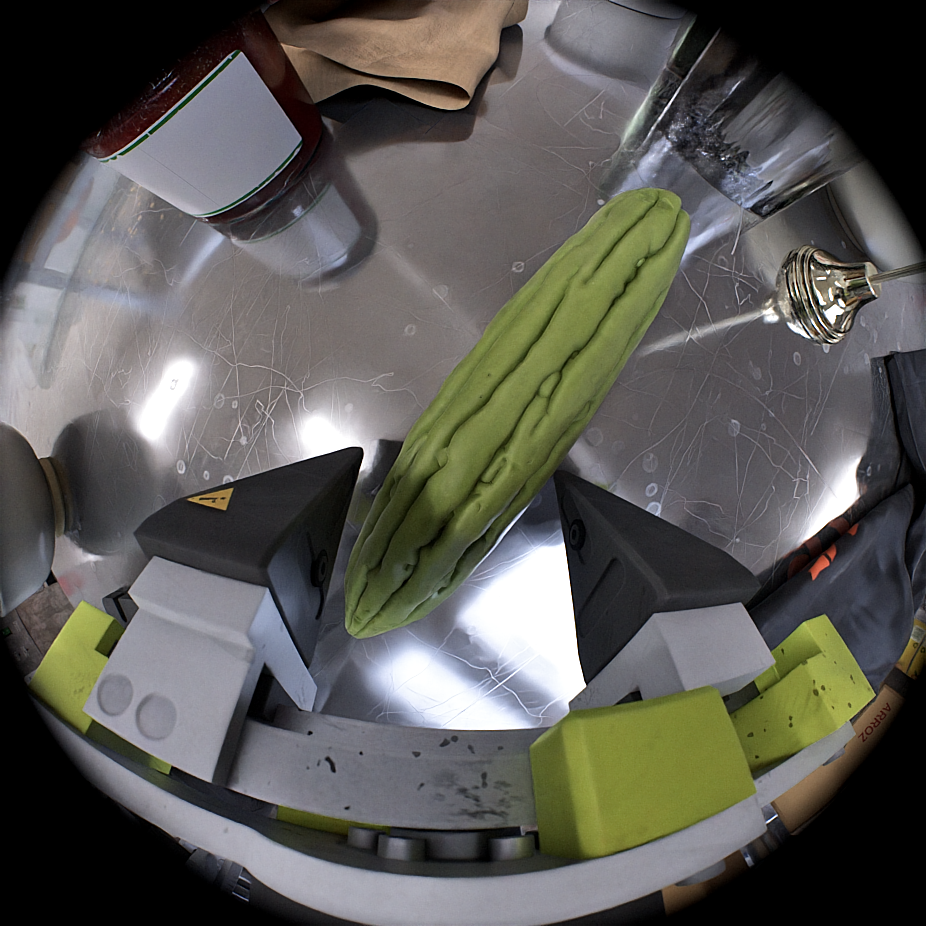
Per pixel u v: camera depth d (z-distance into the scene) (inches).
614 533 2.48
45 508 3.77
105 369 4.25
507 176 3.79
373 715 5.08
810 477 4.30
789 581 4.35
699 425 4.23
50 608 20.70
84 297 4.01
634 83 3.33
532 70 3.39
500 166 3.76
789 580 4.39
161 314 4.11
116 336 4.16
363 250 3.99
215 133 2.05
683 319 4.03
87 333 4.14
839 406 4.08
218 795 2.96
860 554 4.16
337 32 2.21
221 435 4.39
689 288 3.95
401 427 4.33
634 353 4.12
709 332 4.04
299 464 2.95
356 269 4.03
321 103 3.53
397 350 4.19
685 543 2.36
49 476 4.38
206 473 4.48
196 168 2.34
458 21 2.65
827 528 4.43
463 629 4.73
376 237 3.96
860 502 4.34
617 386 4.19
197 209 3.13
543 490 4.41
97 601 5.10
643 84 3.31
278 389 4.28
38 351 4.17
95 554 4.87
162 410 4.35
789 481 4.32
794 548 4.49
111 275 3.96
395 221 3.93
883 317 3.70
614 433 4.28
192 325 4.15
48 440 4.51
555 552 4.53
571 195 3.81
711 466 4.31
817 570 4.08
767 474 4.31
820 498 4.35
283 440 4.38
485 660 4.81
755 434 4.22
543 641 4.74
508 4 2.29
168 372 4.26
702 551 2.24
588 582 2.73
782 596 4.18
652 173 3.68
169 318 4.12
